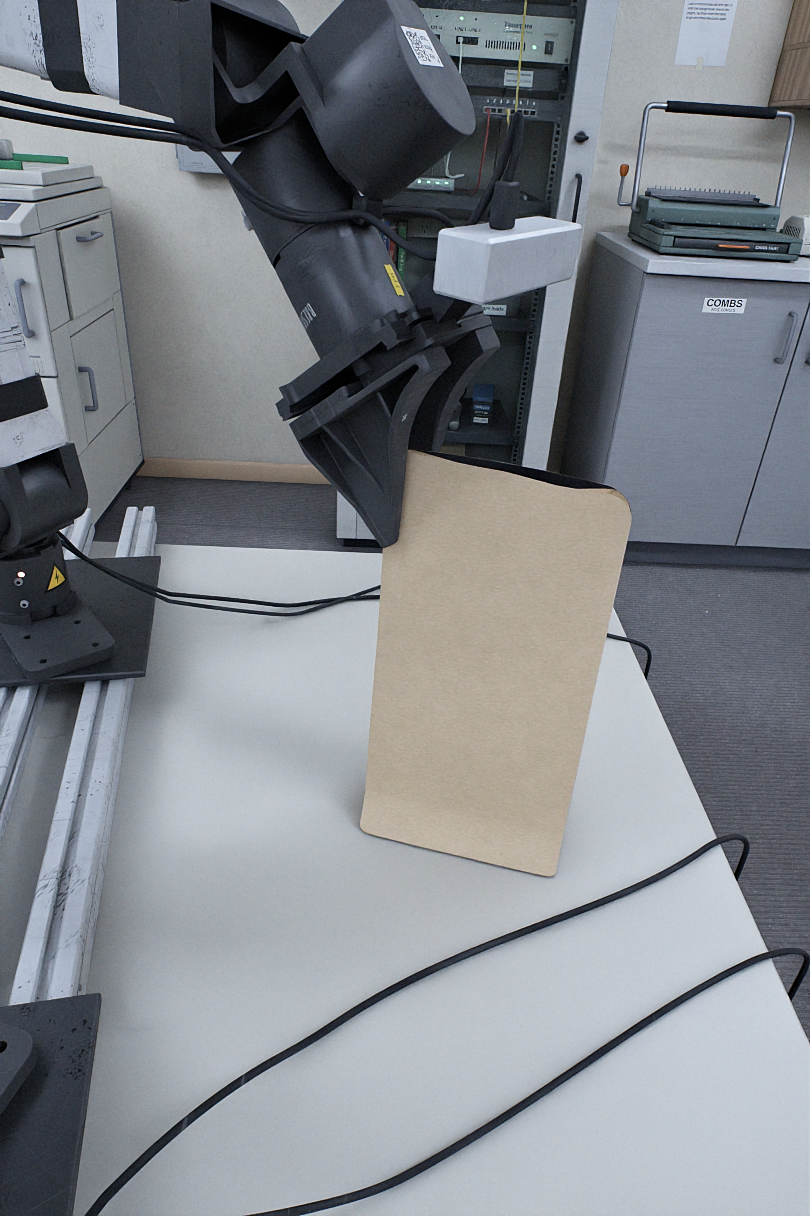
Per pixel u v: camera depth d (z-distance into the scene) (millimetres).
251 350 2671
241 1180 360
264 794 565
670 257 2026
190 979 442
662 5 2195
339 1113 387
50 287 1959
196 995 434
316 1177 363
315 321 397
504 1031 427
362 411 415
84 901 446
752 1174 374
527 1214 355
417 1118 387
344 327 390
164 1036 414
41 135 2333
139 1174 360
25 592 637
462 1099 396
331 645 730
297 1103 390
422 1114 389
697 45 2244
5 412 558
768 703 1922
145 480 2854
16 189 1850
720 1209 361
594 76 1813
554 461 2900
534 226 352
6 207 1834
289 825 542
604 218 2476
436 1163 368
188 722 627
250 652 713
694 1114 396
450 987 447
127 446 2598
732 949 478
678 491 2327
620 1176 370
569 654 457
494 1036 424
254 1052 410
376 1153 373
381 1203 356
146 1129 376
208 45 339
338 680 685
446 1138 380
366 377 400
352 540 2489
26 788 557
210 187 2412
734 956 474
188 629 739
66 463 607
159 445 2842
